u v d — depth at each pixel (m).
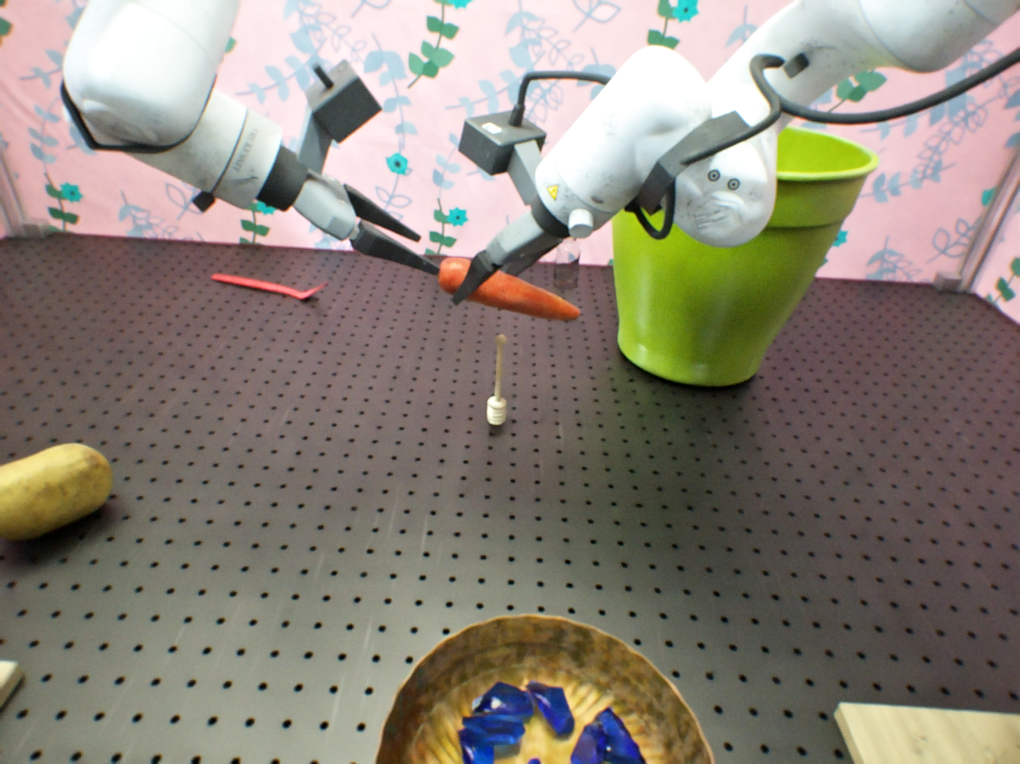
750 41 0.489
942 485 0.691
